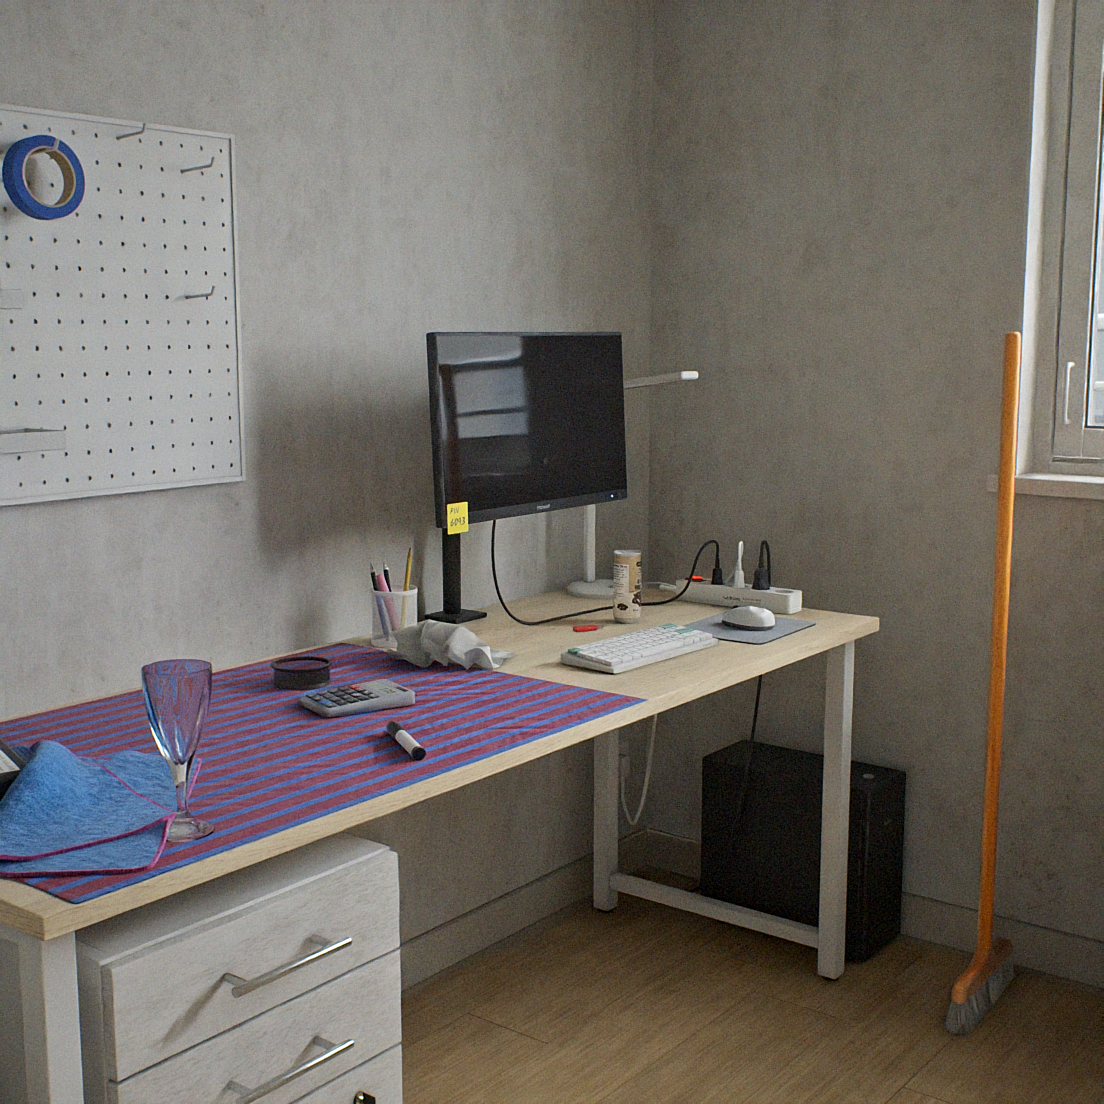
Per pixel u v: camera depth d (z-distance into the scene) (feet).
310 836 5.292
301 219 7.996
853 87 9.577
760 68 9.979
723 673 7.564
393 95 8.467
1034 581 9.221
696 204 10.420
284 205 7.890
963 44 9.092
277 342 7.940
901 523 9.735
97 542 7.143
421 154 8.696
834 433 9.962
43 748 5.474
